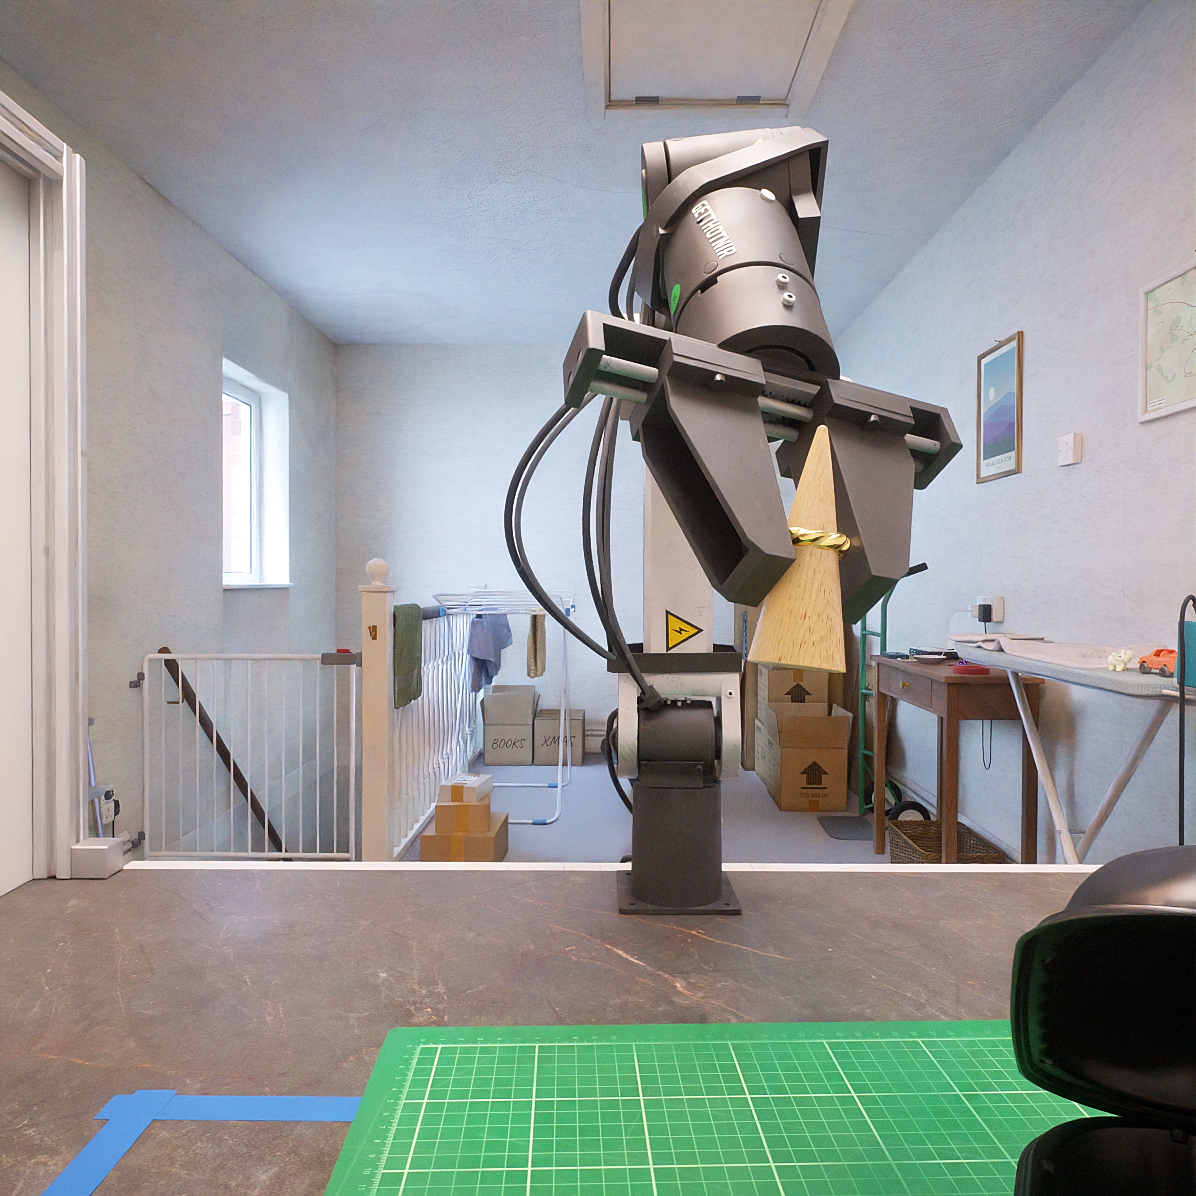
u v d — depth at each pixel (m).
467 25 2.355
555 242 3.863
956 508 3.504
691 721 0.677
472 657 3.989
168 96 2.707
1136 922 0.182
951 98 2.701
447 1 2.258
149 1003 0.525
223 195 3.403
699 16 2.316
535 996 0.535
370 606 3.136
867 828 3.837
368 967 0.574
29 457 0.733
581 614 5.526
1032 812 2.750
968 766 3.376
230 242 3.877
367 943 0.612
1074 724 2.604
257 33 2.393
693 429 0.291
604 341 0.314
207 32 2.390
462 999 0.531
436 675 4.242
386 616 3.137
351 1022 0.503
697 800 0.671
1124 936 0.279
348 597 5.549
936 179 3.245
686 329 0.346
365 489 5.537
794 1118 0.409
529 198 3.419
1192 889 0.195
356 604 5.549
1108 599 2.428
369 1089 0.431
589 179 3.256
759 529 0.273
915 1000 0.532
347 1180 0.366
